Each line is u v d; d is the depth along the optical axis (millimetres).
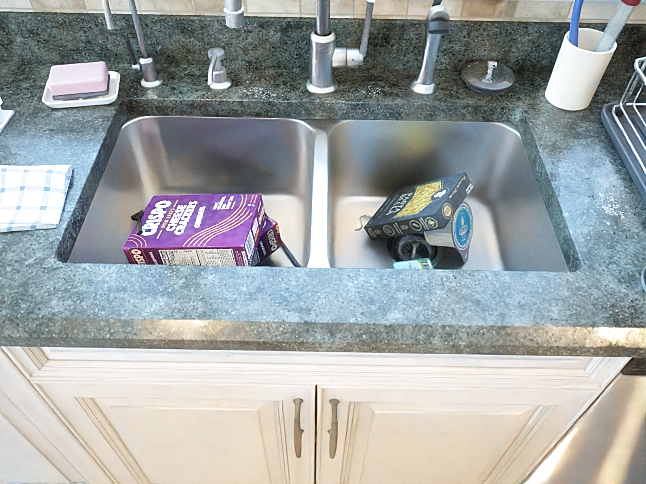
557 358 809
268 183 1201
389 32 1062
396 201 1149
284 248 1118
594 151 958
